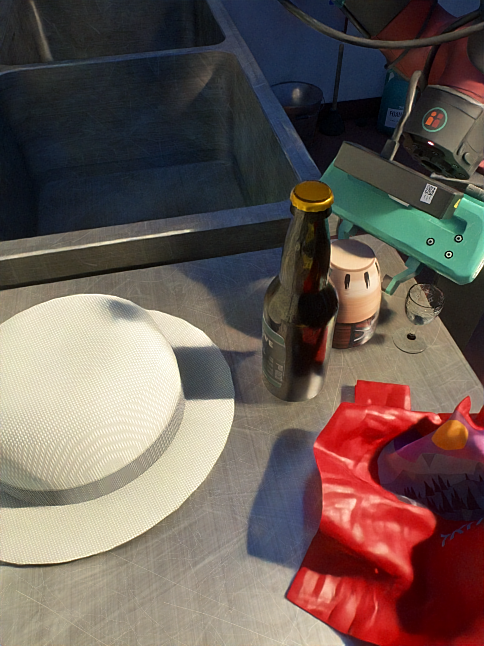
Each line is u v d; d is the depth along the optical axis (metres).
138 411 0.406
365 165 0.479
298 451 0.465
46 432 0.374
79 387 0.388
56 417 0.375
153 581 0.394
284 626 0.372
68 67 1.085
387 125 2.581
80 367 0.410
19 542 0.409
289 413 0.493
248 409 0.497
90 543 0.407
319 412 0.493
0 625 0.376
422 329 0.561
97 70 1.101
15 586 0.394
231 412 0.485
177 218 0.707
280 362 0.452
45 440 0.374
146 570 0.400
